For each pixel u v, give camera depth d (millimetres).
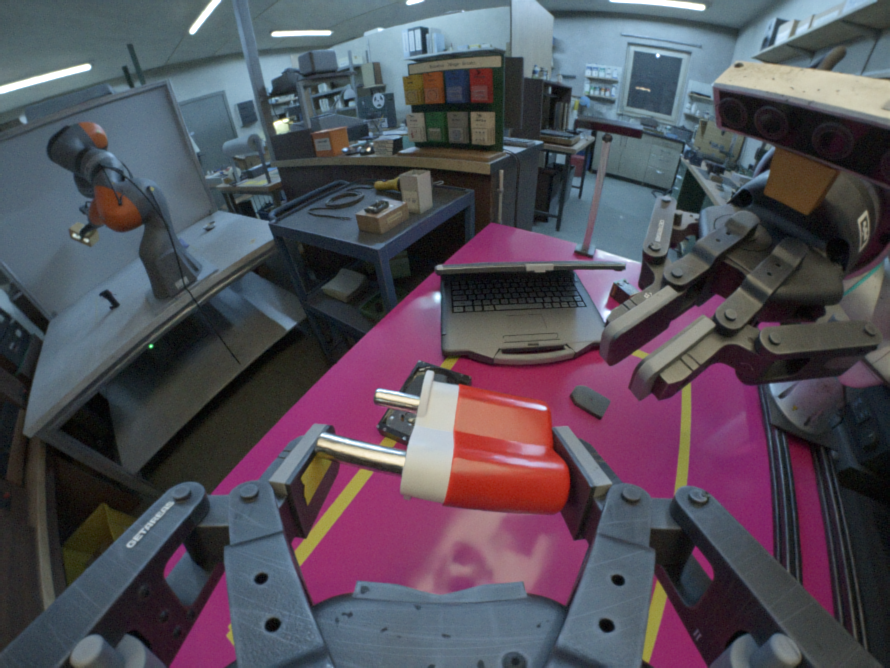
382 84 2950
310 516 74
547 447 93
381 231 734
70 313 896
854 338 53
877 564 204
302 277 1331
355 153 1200
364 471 405
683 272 101
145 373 1215
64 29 815
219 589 258
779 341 67
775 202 90
